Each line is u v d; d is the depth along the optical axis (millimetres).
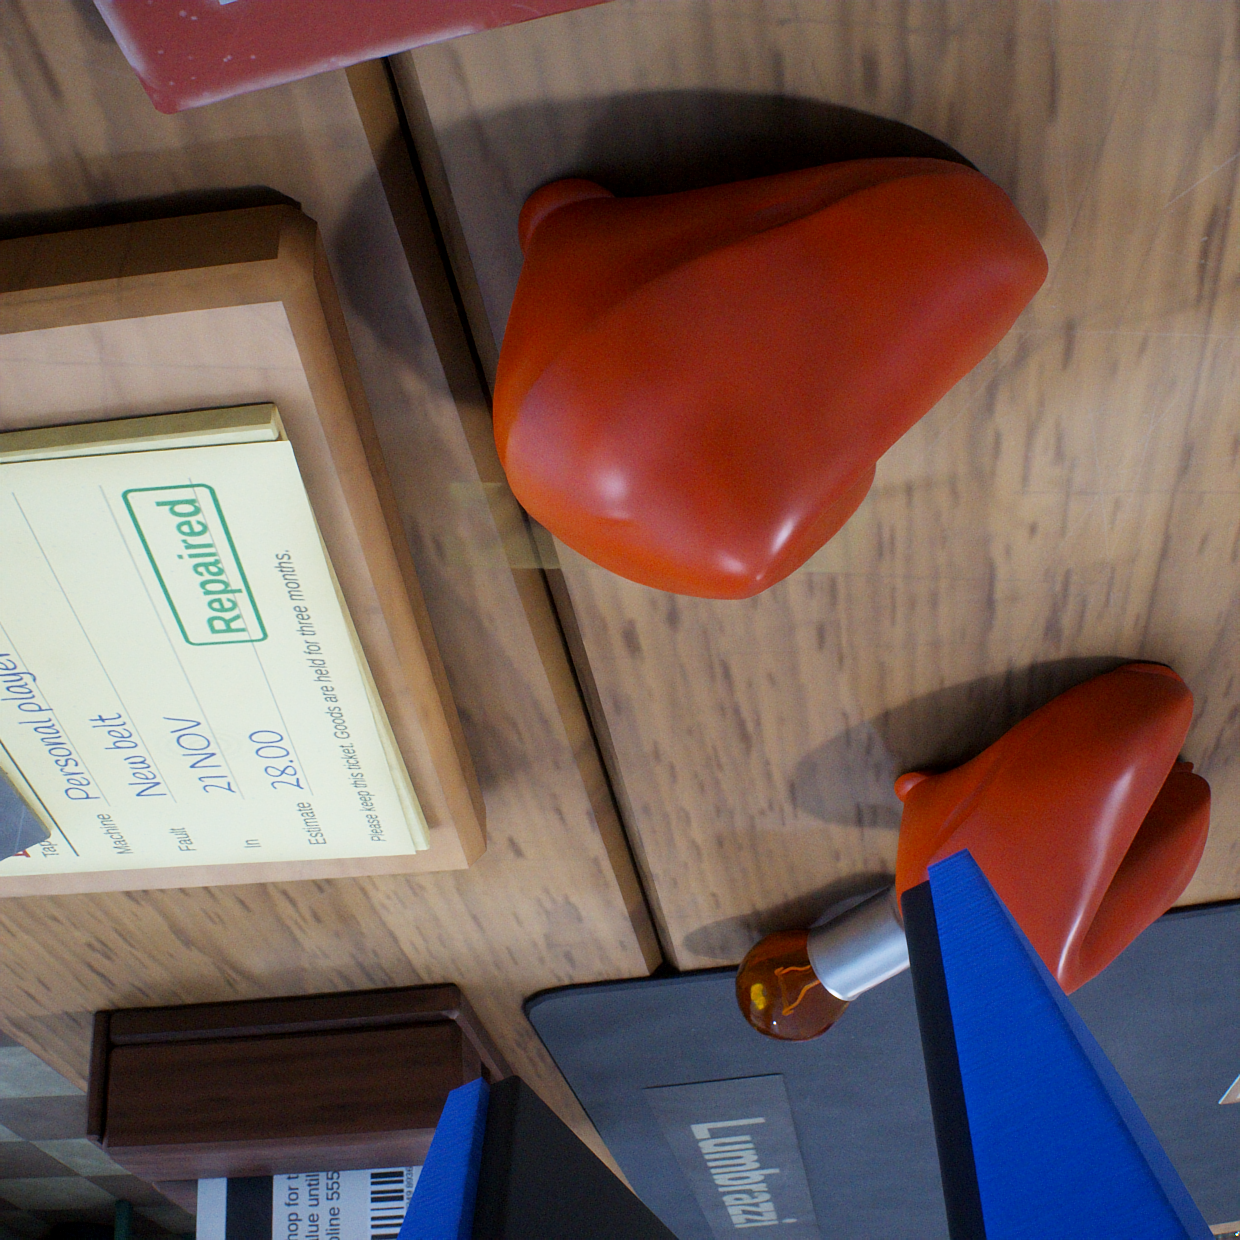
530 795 292
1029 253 170
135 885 282
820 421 159
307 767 243
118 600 205
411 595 224
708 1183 507
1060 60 167
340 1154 352
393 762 244
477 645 252
